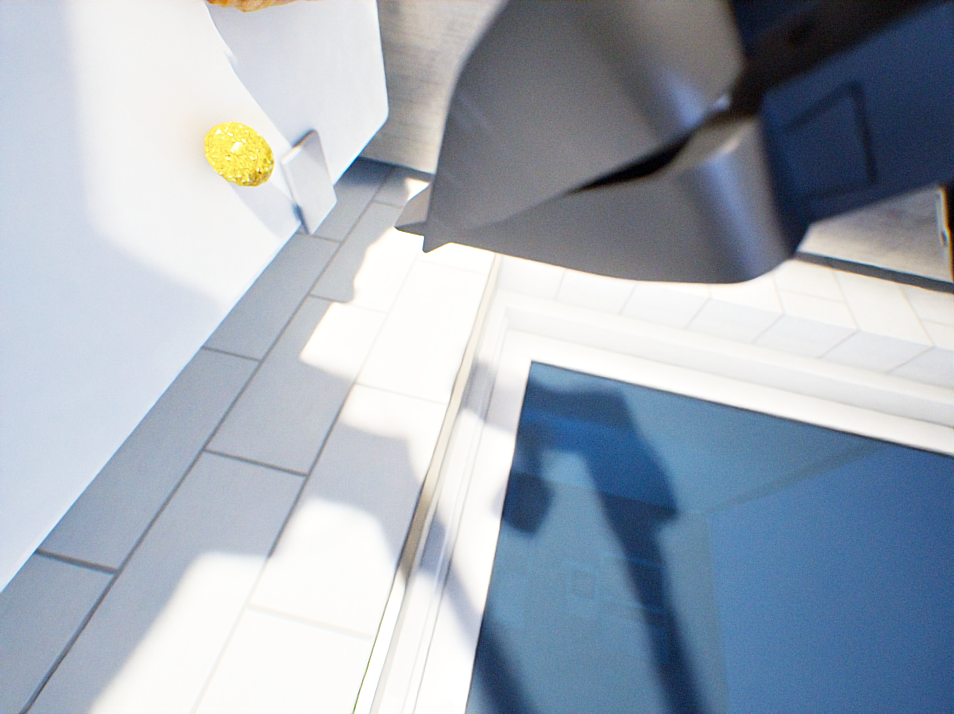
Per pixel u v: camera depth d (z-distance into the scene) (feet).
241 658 0.876
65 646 0.859
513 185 0.180
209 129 0.691
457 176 0.195
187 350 0.755
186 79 0.629
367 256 1.646
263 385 1.262
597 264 0.204
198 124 0.668
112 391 0.626
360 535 1.041
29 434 0.527
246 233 0.838
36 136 0.464
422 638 1.184
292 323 1.412
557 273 1.779
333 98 1.038
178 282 0.700
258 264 0.898
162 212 0.640
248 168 0.684
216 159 0.668
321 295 1.500
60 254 0.515
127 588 0.928
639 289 1.756
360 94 1.170
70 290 0.536
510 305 1.880
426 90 1.567
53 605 0.897
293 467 1.124
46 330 0.519
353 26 1.053
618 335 1.889
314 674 0.873
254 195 0.836
